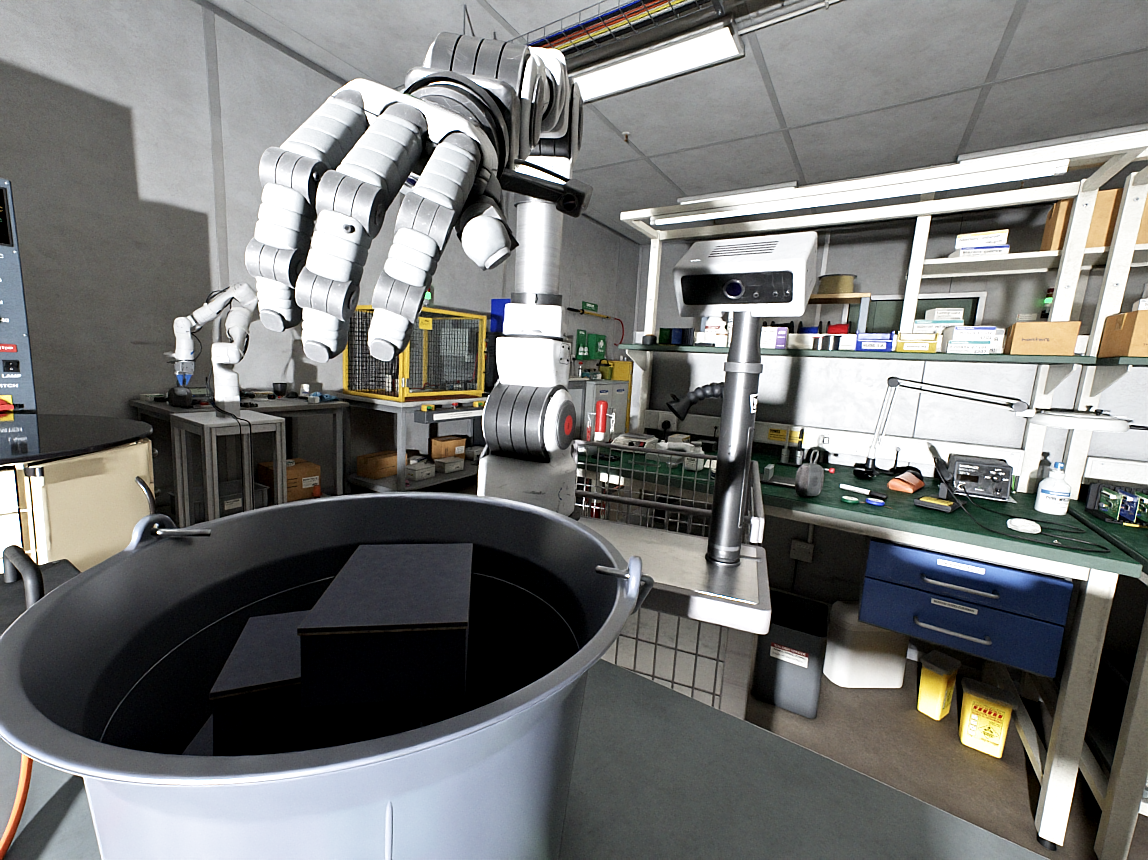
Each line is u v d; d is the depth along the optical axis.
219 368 2.076
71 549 0.972
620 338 7.335
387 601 0.262
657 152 4.195
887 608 1.326
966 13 2.483
